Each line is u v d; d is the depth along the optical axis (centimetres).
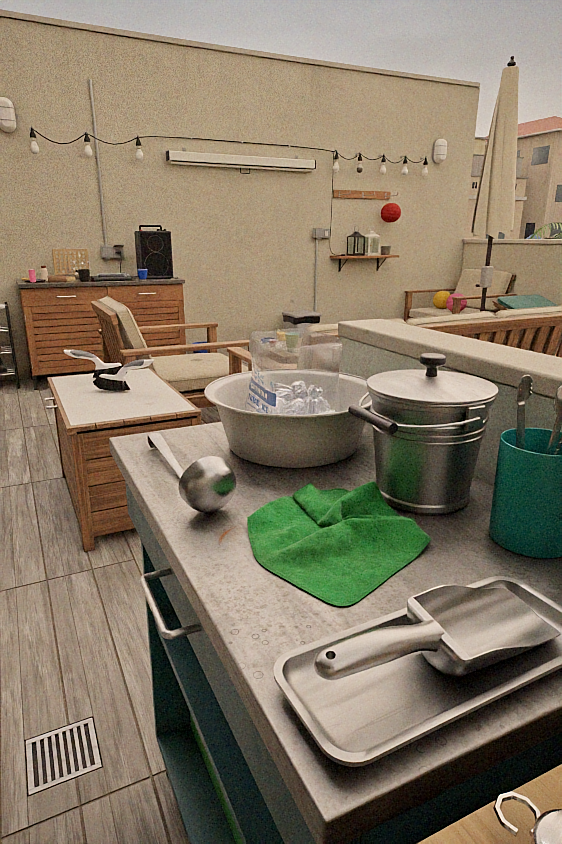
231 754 83.7
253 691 45.5
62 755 132.0
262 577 60.4
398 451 72.1
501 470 65.1
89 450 205.3
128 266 481.5
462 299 541.4
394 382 73.1
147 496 79.0
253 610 55.2
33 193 437.0
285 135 509.3
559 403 59.5
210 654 63.9
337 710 43.2
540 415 74.2
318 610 55.2
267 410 90.2
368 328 107.1
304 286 558.8
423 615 47.6
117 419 207.2
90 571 202.6
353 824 36.9
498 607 53.5
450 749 40.6
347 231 562.8
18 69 412.3
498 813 34.6
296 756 39.9
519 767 46.5
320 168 532.3
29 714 143.1
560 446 66.8
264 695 45.1
